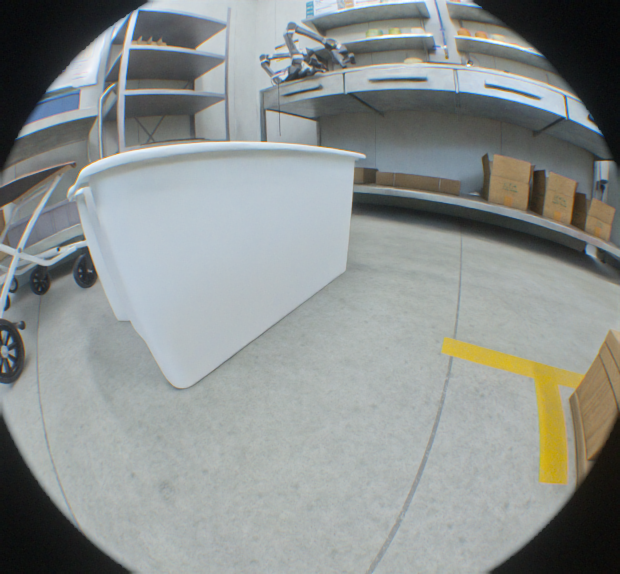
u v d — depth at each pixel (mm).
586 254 991
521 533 90
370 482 203
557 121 549
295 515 174
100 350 382
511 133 1080
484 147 1258
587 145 558
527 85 497
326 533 155
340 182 516
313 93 1096
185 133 1588
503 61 792
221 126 1849
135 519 135
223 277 326
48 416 209
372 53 1305
